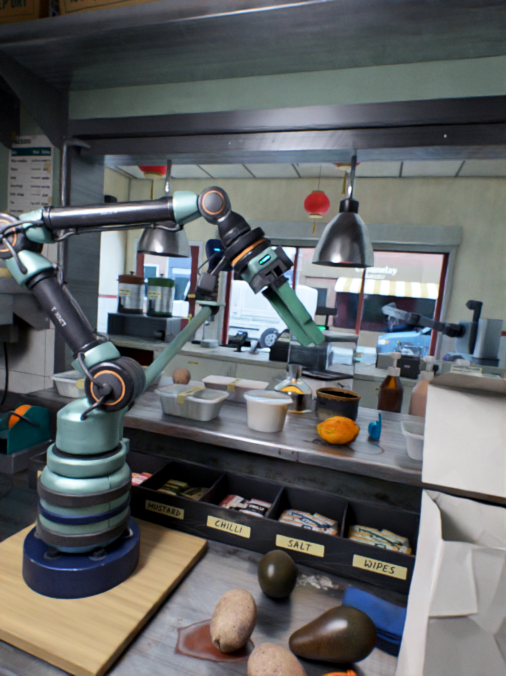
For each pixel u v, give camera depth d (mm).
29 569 602
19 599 583
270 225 5402
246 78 1035
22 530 744
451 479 466
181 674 512
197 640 564
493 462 465
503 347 4839
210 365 3047
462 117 894
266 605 641
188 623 592
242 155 1109
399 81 928
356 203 1037
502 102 869
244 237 570
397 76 929
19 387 1359
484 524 453
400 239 4925
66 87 1174
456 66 891
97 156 1229
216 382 1250
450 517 463
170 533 775
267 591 627
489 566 356
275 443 925
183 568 680
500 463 463
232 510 779
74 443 605
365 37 844
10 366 1363
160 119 1116
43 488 604
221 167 5269
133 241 6256
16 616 553
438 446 484
